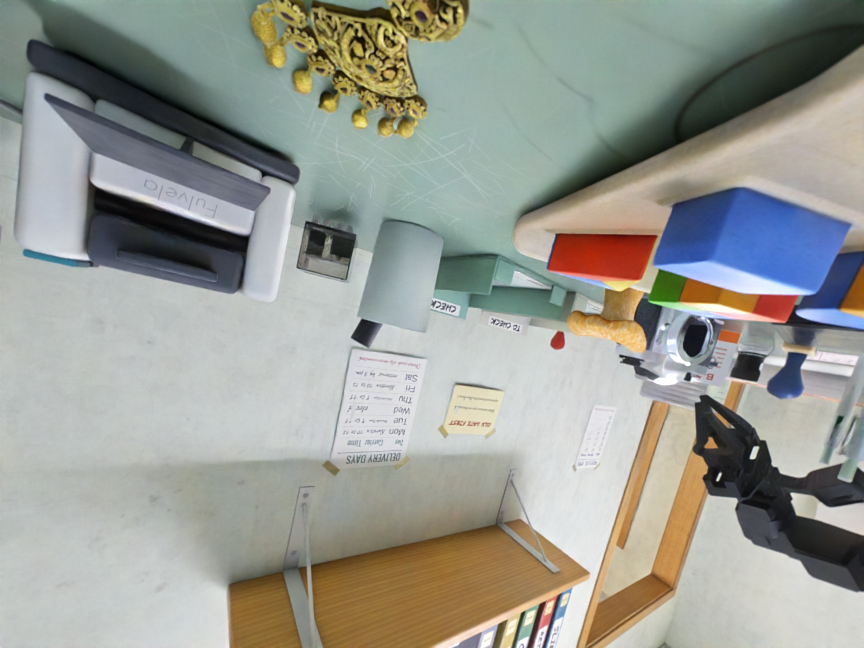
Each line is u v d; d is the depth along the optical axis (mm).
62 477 383
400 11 93
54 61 160
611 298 328
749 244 117
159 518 443
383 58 109
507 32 97
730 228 114
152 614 465
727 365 448
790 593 1752
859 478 406
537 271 375
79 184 172
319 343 510
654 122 118
